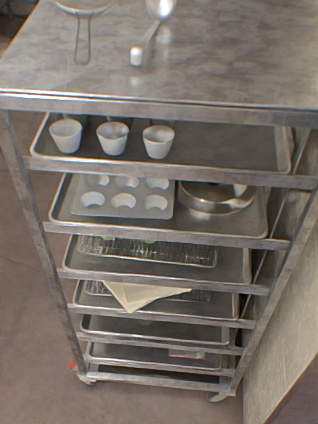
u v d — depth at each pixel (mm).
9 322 1843
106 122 778
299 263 1042
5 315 1864
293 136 1223
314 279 918
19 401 1627
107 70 655
